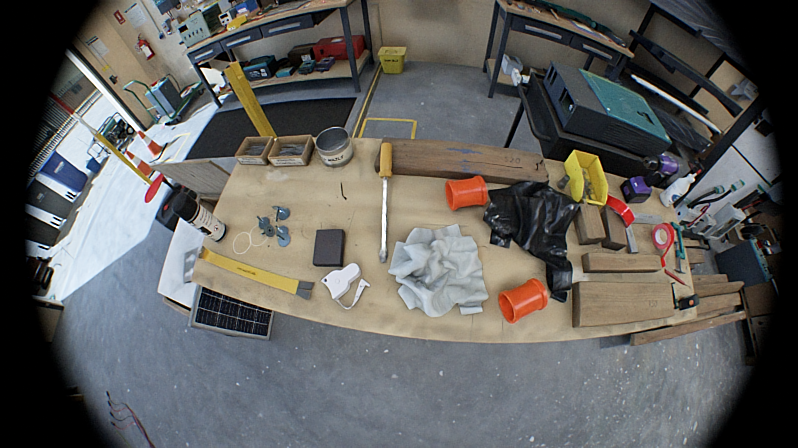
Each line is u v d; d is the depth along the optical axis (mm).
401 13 1806
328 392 1050
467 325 512
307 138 725
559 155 792
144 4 1073
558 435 855
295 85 2208
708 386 700
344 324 519
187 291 962
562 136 706
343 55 2019
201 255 549
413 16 1827
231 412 937
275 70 2044
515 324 505
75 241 1469
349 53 1678
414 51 2202
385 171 609
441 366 1110
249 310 1050
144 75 1969
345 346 1164
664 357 927
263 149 749
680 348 920
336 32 2023
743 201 752
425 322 519
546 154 808
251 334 1040
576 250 576
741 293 873
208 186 1110
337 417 987
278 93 2169
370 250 596
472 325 511
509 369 1078
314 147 751
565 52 1794
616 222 554
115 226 1544
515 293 474
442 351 1145
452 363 1115
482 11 1662
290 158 684
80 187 1937
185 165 817
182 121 2217
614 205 570
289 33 1989
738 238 1100
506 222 581
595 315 460
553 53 1857
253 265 582
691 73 894
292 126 1892
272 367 1096
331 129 689
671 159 443
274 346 1151
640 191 574
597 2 1161
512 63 1795
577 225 591
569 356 1070
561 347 1100
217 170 868
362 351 1153
